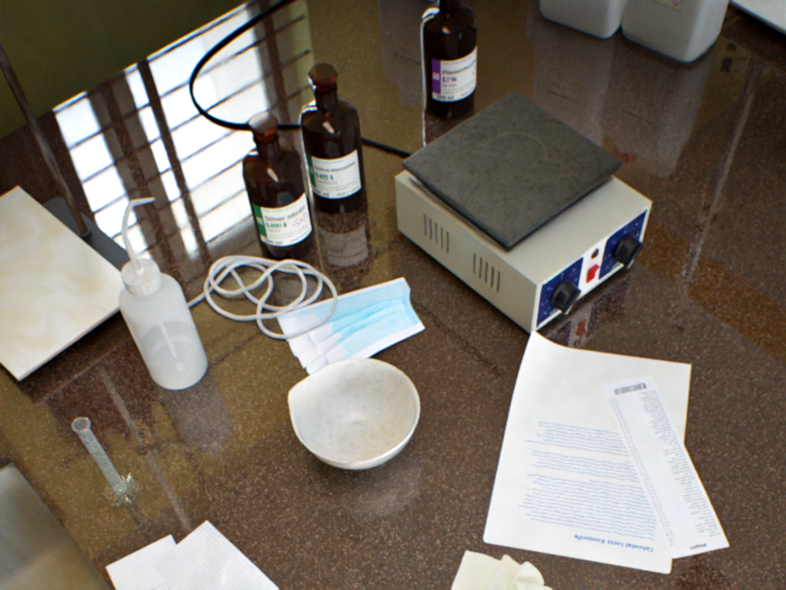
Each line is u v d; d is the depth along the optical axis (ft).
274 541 3.231
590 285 3.601
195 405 3.535
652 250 3.764
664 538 3.136
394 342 3.595
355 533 3.226
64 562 4.064
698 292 3.644
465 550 3.167
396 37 4.529
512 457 3.332
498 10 4.580
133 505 3.338
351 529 3.235
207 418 3.502
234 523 3.276
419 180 3.497
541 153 3.479
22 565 4.018
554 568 3.114
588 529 3.174
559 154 3.471
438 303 3.701
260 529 3.258
